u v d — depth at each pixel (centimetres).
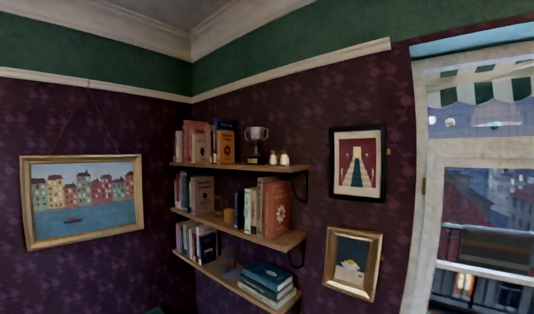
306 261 91.8
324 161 86.2
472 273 55.4
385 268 67.0
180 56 148.5
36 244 87.5
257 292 90.6
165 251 142.5
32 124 88.8
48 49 91.6
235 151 120.6
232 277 109.2
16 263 82.1
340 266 79.0
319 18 83.8
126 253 122.8
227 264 124.3
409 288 70.5
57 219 95.9
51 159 93.5
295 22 92.8
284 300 85.1
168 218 144.8
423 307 65.7
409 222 62.0
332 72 81.7
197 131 127.9
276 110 103.7
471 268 56.4
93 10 99.3
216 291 141.3
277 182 93.4
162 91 140.8
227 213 111.0
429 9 53.7
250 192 93.2
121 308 118.1
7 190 81.3
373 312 68.6
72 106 101.9
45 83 91.9
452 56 59.5
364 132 72.9
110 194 116.2
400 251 63.6
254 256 115.4
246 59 117.2
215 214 121.4
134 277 125.6
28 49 85.1
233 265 122.9
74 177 102.5
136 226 125.7
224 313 135.4
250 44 114.5
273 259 105.8
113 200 117.4
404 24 60.1
